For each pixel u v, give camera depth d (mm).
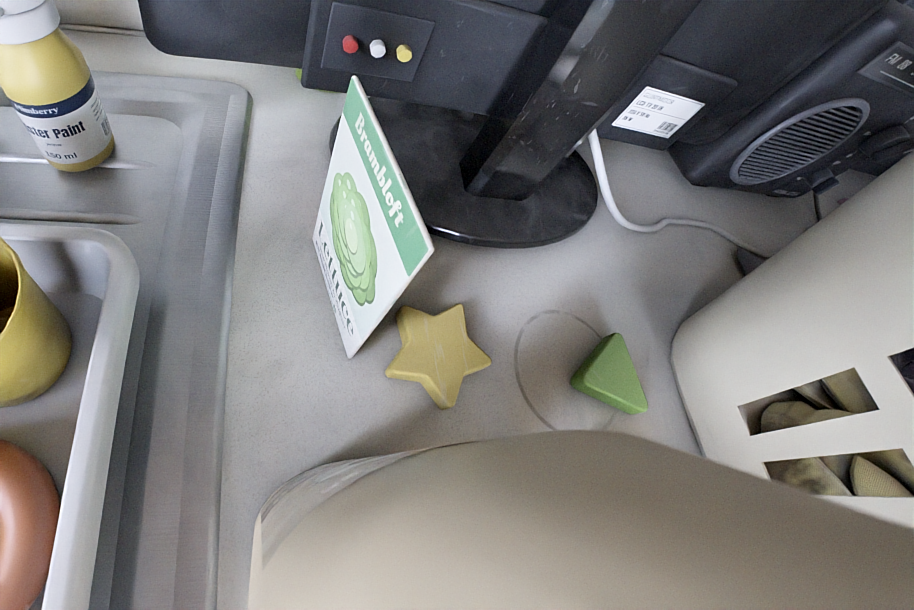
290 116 306
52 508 141
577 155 350
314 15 190
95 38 303
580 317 275
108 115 271
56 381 176
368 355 226
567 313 274
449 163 290
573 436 52
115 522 159
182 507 164
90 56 291
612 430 236
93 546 131
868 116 312
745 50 225
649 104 255
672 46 222
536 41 210
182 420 183
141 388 189
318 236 238
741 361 212
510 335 254
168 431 179
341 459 194
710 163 368
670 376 268
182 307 211
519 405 231
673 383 266
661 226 345
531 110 213
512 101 226
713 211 395
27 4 156
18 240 170
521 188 278
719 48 224
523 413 229
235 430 189
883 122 321
